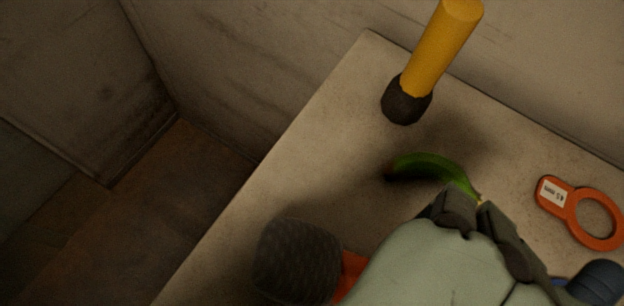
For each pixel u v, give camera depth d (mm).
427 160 343
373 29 461
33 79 739
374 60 416
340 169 356
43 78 758
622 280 117
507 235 110
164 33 822
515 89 413
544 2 322
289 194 340
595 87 359
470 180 368
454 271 91
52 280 1056
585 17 313
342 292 272
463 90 414
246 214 327
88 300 1047
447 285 89
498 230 112
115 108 997
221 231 319
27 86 736
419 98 343
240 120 1003
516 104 430
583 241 349
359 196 347
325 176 351
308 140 365
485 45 390
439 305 88
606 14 303
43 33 706
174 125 1300
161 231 1148
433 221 107
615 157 412
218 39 705
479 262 93
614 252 354
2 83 689
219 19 645
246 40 651
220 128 1167
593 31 319
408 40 443
